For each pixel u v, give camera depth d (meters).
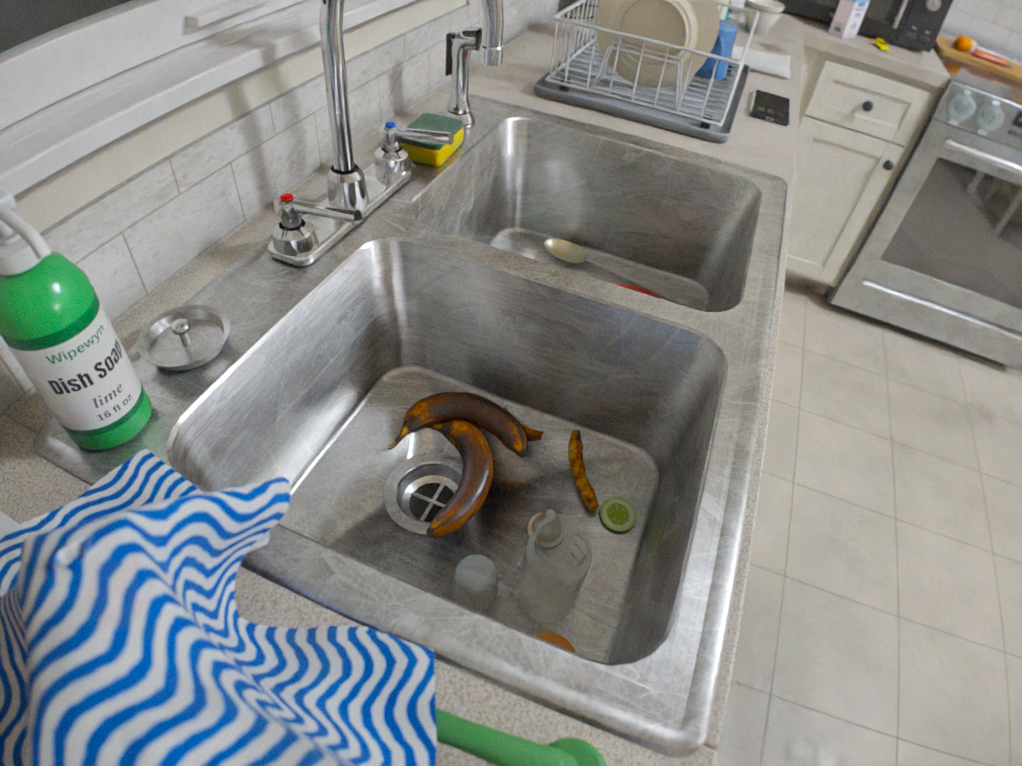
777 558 1.468
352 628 0.373
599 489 0.709
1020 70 1.762
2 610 0.302
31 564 0.218
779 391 1.885
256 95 0.628
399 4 0.750
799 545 1.500
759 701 1.220
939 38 1.846
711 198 0.922
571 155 0.960
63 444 0.441
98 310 0.388
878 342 2.121
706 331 0.620
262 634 0.353
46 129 0.413
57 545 0.224
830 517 1.569
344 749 0.272
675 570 0.451
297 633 0.362
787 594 1.401
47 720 0.180
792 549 1.490
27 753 0.173
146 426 0.463
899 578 1.456
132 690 0.200
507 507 0.679
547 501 0.690
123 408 0.431
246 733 0.210
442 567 0.621
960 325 2.023
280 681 0.315
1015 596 1.440
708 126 0.990
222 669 0.246
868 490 1.645
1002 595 1.440
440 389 0.793
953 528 1.579
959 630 1.364
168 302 0.568
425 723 0.313
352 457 0.704
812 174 1.910
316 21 0.626
